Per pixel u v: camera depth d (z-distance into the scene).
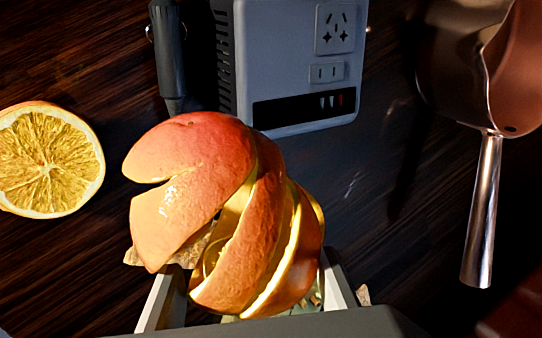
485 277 0.444
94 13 0.261
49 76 0.261
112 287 0.342
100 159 0.265
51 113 0.241
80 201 0.270
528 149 0.621
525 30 0.466
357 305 0.144
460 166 0.543
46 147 0.247
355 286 0.522
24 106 0.233
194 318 0.402
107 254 0.328
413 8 0.397
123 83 0.286
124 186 0.314
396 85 0.425
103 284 0.337
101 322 0.349
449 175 0.537
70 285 0.322
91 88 0.277
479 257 0.441
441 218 0.567
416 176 0.501
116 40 0.273
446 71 0.383
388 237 0.519
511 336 0.936
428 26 0.390
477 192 0.437
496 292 1.015
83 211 0.305
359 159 0.438
